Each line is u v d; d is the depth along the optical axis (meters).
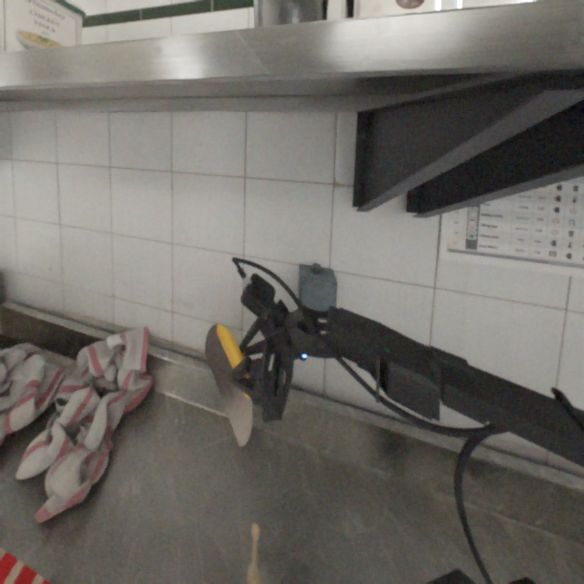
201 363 0.521
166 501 0.383
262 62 0.134
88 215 0.615
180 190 0.537
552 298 0.371
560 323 0.370
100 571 0.322
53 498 0.382
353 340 0.268
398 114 0.305
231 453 0.440
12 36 0.280
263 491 0.395
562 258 0.361
